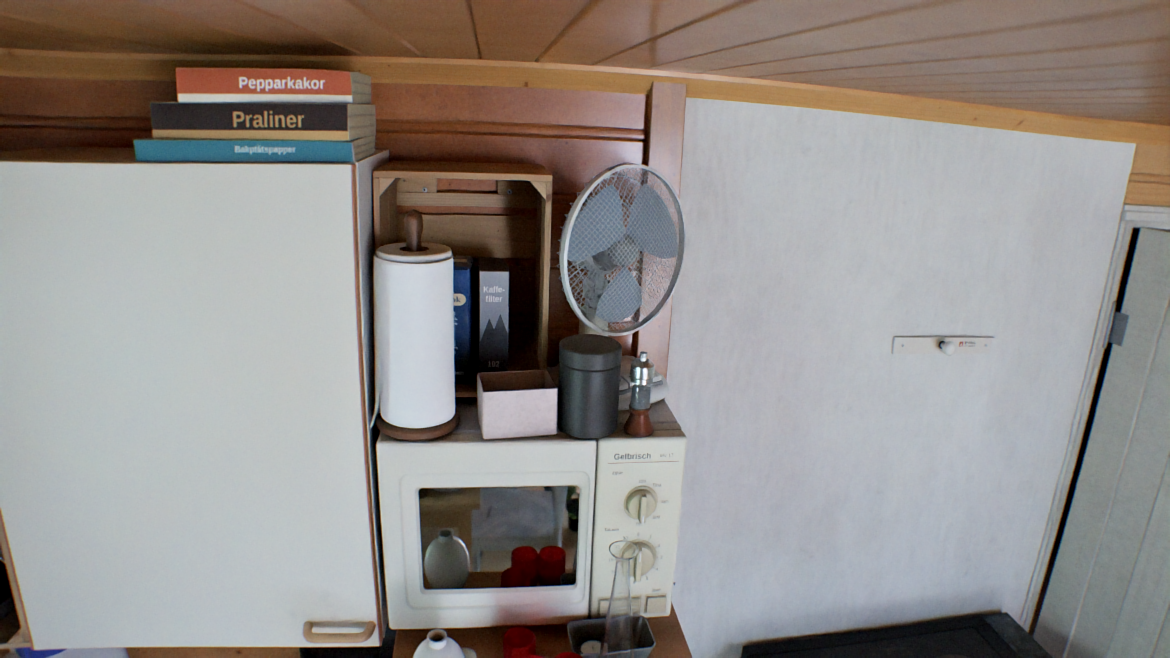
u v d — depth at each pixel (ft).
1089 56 1.717
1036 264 4.742
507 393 3.254
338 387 3.149
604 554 3.549
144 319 2.929
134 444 3.071
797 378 4.678
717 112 4.120
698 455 4.720
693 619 5.099
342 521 3.330
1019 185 4.554
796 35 1.957
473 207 4.055
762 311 4.513
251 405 3.109
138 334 2.942
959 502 5.205
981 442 5.085
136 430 3.055
